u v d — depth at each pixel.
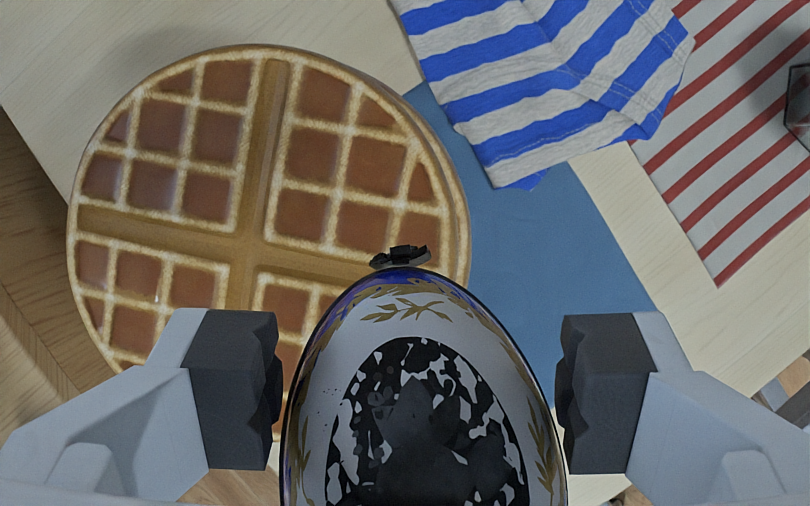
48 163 0.460
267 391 0.102
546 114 0.414
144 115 0.298
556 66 0.402
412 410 0.089
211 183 0.300
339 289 0.299
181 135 0.298
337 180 0.293
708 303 0.432
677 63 0.411
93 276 0.310
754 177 0.417
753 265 0.426
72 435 0.074
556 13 0.412
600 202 0.430
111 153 0.301
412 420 0.088
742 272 0.427
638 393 0.086
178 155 0.298
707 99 0.414
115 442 0.080
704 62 0.411
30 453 0.071
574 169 0.429
